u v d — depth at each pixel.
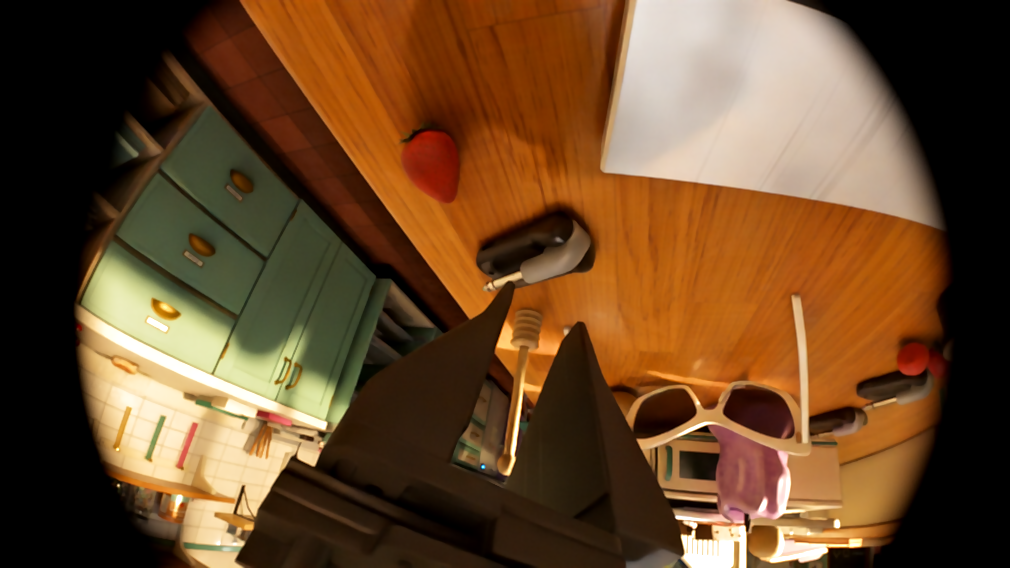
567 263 0.175
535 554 0.063
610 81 0.120
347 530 0.056
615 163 0.129
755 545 0.484
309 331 1.548
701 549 0.845
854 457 0.562
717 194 0.154
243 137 1.275
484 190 0.174
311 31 0.116
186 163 1.025
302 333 1.516
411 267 2.043
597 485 0.085
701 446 0.466
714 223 0.169
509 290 0.127
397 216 0.201
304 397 1.531
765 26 0.082
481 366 0.090
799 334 0.205
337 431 0.062
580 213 0.178
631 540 0.076
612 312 0.257
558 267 0.177
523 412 4.751
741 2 0.078
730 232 0.172
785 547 0.887
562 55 0.115
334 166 1.447
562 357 0.136
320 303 1.605
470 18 0.109
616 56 0.111
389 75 0.129
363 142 0.159
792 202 0.149
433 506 0.068
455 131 0.148
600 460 0.089
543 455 0.114
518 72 0.123
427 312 2.451
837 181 0.117
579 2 0.100
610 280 0.224
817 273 0.186
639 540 0.076
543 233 0.174
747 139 0.111
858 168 0.110
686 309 0.239
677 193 0.158
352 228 1.804
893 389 0.276
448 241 0.214
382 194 0.187
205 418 1.586
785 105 0.099
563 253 0.173
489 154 0.156
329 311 1.666
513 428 0.238
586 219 0.181
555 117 0.136
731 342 0.269
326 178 1.514
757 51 0.088
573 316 0.271
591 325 0.279
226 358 1.190
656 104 0.108
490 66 0.122
